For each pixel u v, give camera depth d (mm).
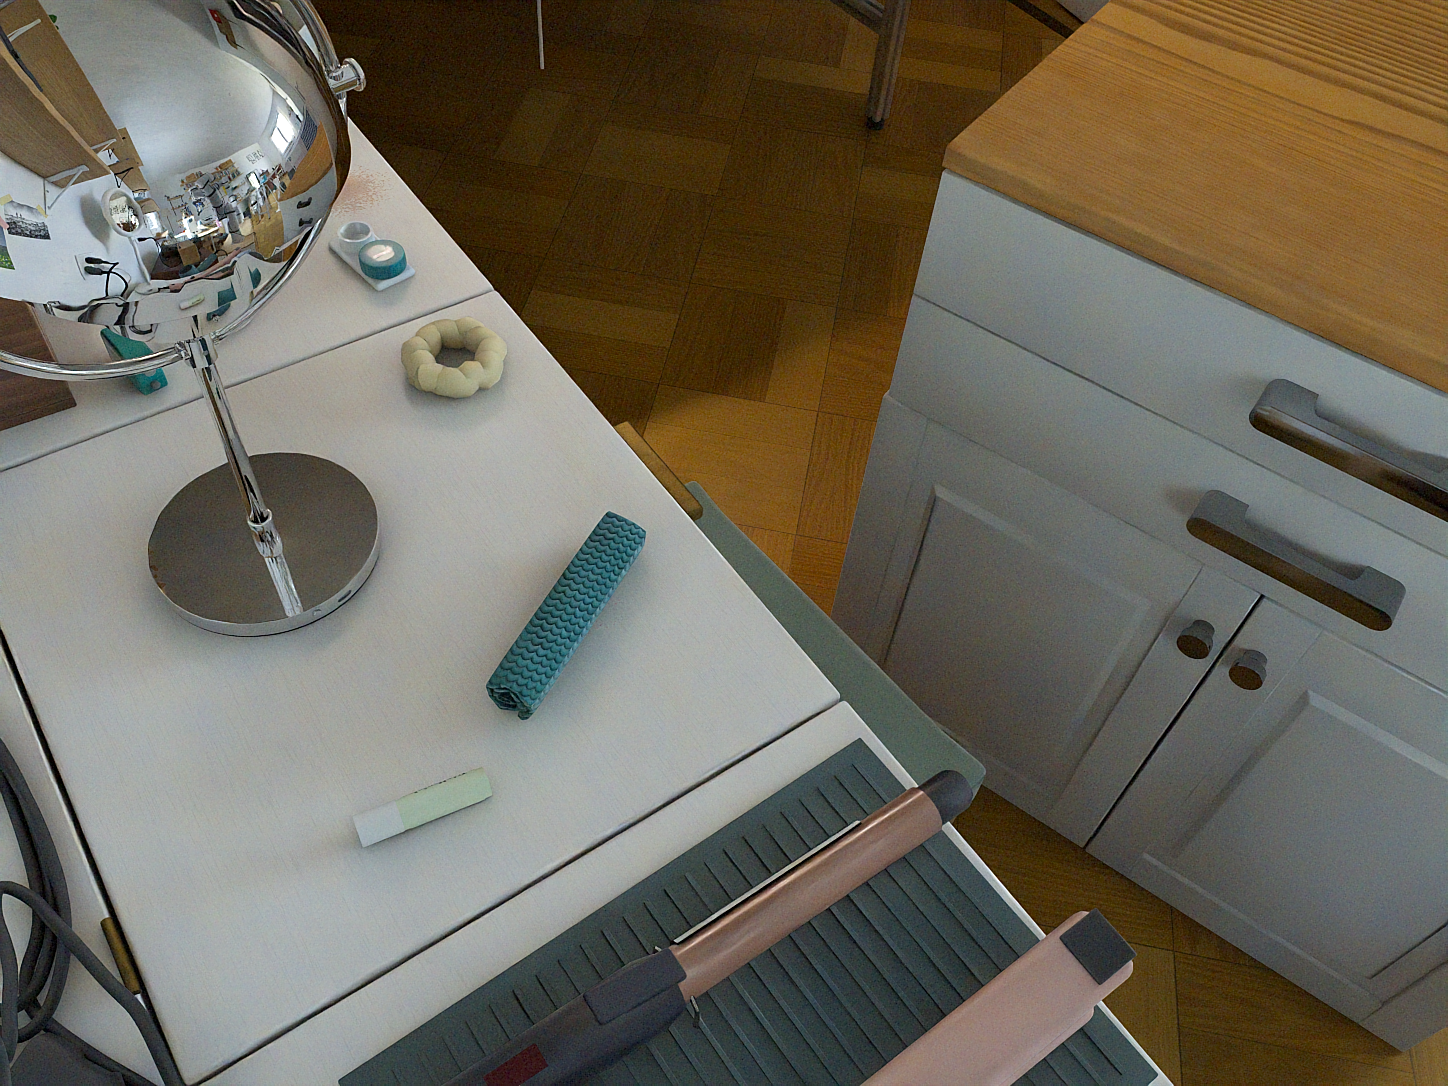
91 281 440
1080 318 972
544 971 557
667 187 2200
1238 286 874
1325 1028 1319
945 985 565
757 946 537
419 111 2299
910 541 1279
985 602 1258
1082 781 1348
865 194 2227
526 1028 540
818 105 2404
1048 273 963
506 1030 538
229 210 448
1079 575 1151
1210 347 918
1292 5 1134
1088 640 1200
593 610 663
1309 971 1315
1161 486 1028
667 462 1777
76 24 419
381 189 921
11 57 413
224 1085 520
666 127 2321
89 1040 528
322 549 686
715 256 2085
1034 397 1051
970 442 1129
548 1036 500
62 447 742
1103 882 1408
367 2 2537
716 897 584
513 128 2285
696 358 1920
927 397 1127
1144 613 1138
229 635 661
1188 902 1369
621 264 2054
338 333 818
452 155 2218
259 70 454
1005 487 1137
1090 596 1159
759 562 1087
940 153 2327
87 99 417
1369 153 981
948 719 1441
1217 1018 1318
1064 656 1236
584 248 2075
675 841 604
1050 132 969
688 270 2056
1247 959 1362
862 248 2126
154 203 432
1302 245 896
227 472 717
